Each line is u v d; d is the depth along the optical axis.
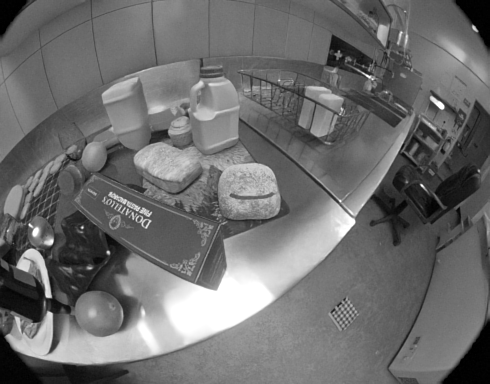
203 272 0.076
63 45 0.150
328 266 0.984
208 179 0.284
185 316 0.142
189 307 0.151
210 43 0.475
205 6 0.342
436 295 0.433
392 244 1.043
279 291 0.169
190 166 0.250
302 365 0.518
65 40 0.143
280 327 0.722
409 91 1.187
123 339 0.102
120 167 0.301
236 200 0.208
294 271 0.186
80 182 0.231
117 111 0.215
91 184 0.099
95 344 0.079
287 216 0.242
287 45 0.628
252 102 0.554
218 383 0.442
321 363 0.504
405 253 0.957
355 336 0.591
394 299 0.700
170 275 0.175
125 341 0.101
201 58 0.490
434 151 1.409
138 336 0.112
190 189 0.267
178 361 0.523
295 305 0.816
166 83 0.482
